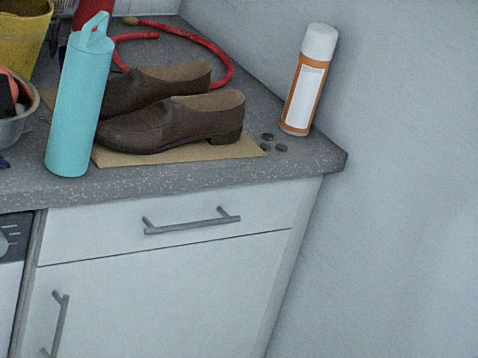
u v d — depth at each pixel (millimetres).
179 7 2678
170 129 2095
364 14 2209
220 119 2145
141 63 2405
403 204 2176
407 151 2155
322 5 2299
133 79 2168
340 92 2283
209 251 2265
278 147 2218
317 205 2367
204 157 2120
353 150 2269
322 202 2354
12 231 2001
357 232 2282
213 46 2535
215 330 2401
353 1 2229
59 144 1919
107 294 2171
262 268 2381
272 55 2434
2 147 1951
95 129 1936
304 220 2382
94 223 2061
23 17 2020
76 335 2183
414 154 2142
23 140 2020
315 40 2203
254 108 2352
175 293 2274
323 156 2245
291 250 2409
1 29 2025
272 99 2409
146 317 2264
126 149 2054
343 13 2254
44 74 2256
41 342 2141
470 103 2023
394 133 2177
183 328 2342
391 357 2237
